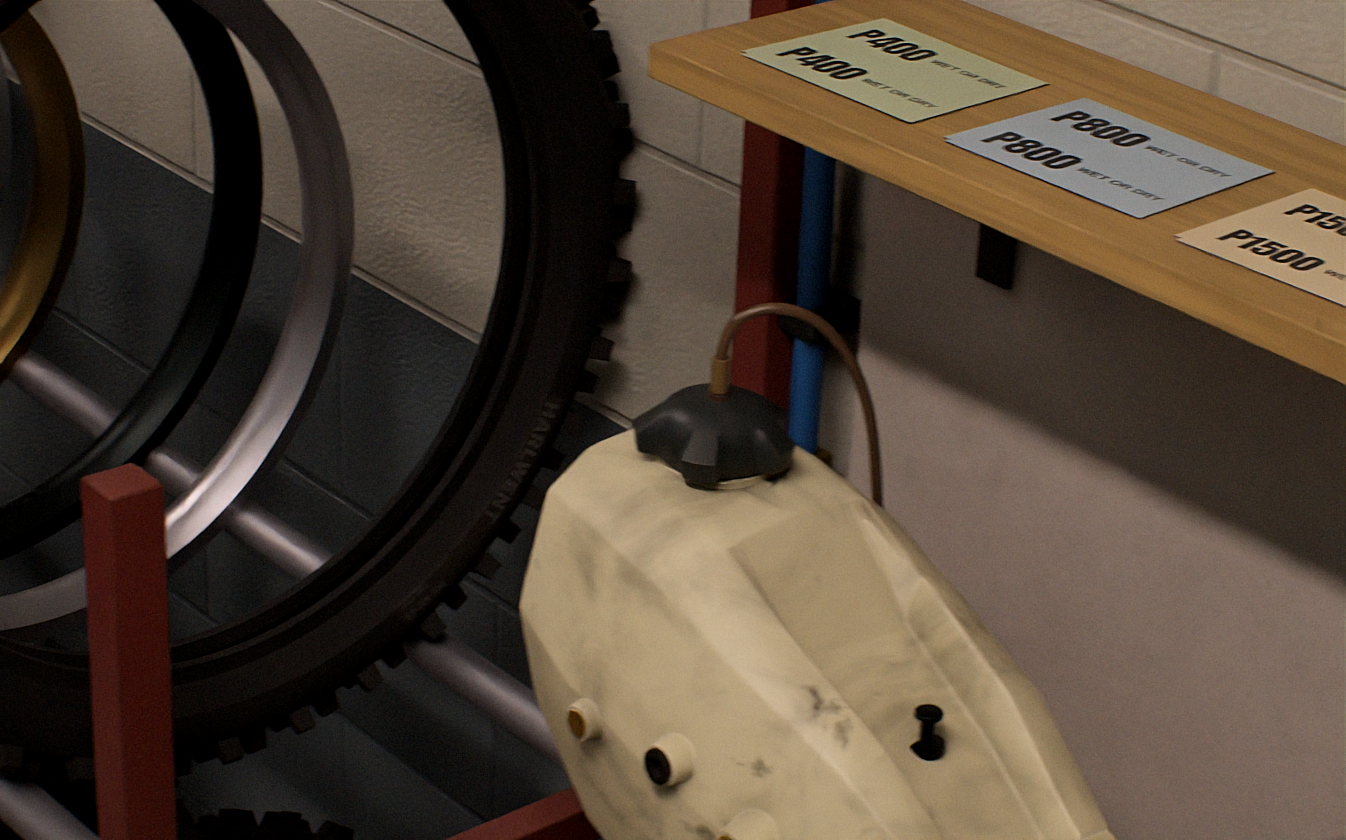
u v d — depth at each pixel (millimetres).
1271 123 1743
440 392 2513
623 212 2251
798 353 2075
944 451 2002
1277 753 1839
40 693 2052
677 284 2233
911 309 1992
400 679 2680
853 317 2073
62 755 2070
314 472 2703
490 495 2248
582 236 2214
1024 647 1991
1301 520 1777
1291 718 1823
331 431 2662
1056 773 1663
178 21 2413
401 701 2688
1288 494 1780
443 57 2388
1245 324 1514
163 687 1835
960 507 2004
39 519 2482
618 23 2209
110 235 2883
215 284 2526
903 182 1680
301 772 2863
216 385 2799
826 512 1714
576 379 2260
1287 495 1781
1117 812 1962
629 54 2208
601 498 1725
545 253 2224
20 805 2049
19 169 2994
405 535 2232
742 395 1730
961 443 1988
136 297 2874
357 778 2784
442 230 2450
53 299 2682
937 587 1712
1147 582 1888
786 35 1844
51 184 2657
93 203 2893
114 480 1781
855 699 1666
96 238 2906
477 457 2252
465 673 2235
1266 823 1861
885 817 1600
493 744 2589
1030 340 1914
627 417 2322
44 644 2869
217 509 2431
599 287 2241
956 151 1679
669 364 2265
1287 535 1789
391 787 2740
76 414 2605
